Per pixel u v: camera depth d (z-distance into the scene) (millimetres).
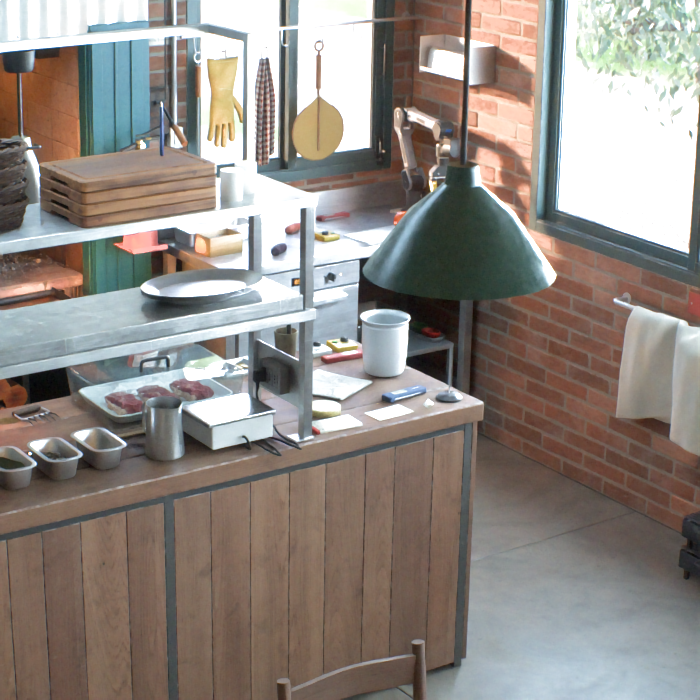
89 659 4808
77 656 4782
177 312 4716
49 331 4544
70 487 4666
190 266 7007
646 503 6772
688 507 6575
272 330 6870
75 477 4731
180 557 4892
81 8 6503
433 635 5534
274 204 4743
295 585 5156
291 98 7247
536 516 6767
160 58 6840
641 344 6495
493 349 7410
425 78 7484
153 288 4836
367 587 5319
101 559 4743
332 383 5453
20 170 4399
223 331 4760
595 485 7004
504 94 7074
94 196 4439
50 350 4483
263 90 7056
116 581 4790
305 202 4799
